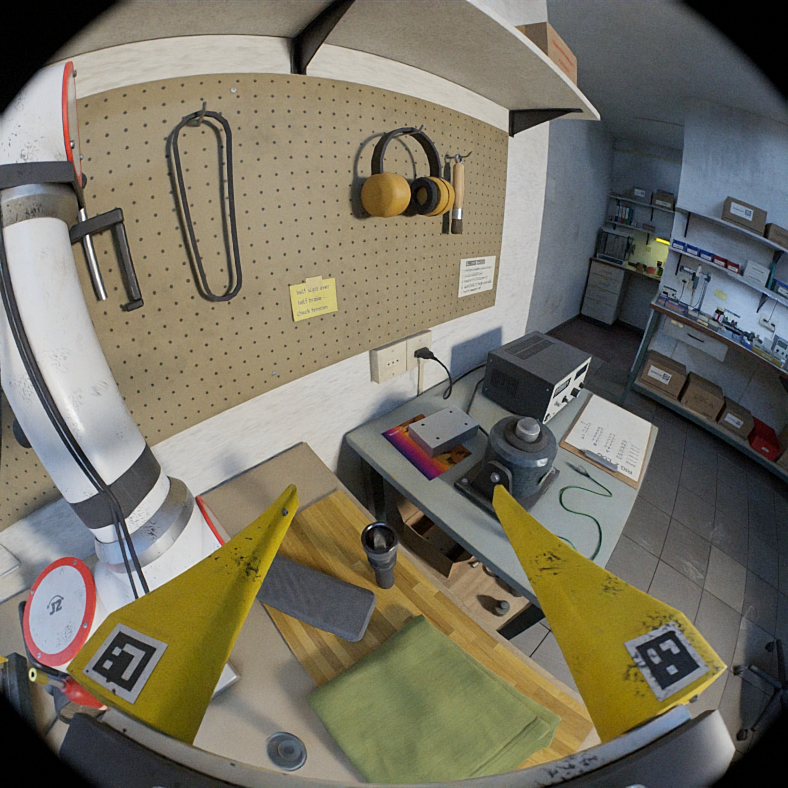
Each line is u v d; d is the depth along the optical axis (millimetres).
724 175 999
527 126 550
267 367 484
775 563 760
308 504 506
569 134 1748
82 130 127
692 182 1246
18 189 55
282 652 300
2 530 189
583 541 464
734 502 1200
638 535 1196
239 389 465
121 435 165
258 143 293
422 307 671
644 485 1450
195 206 288
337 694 246
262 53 218
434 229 581
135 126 173
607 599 59
